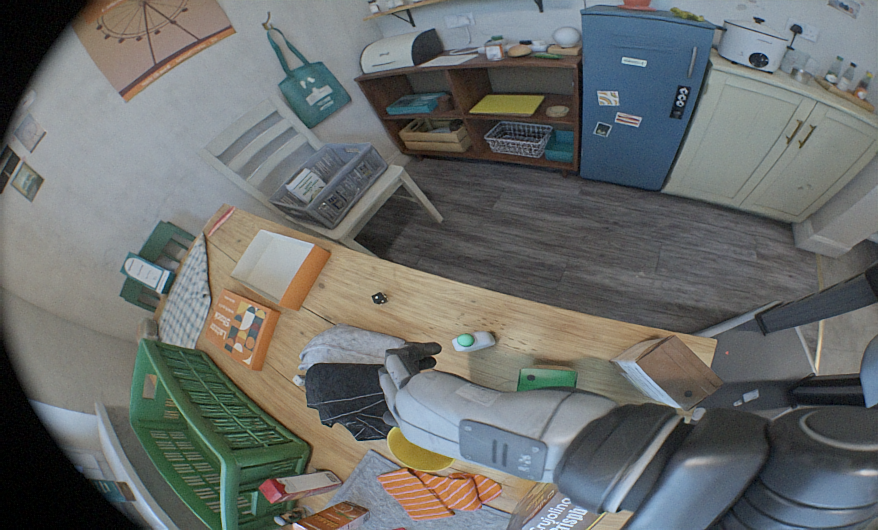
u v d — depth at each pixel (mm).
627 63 703
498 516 188
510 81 1230
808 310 487
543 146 1463
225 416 204
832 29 316
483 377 321
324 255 449
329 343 310
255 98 701
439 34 1019
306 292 419
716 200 1169
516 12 828
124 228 383
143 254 445
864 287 314
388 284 416
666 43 577
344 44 902
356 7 791
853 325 747
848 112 440
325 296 416
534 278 1169
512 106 1149
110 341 269
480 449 92
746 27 433
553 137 1416
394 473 228
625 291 1083
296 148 926
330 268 448
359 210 914
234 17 372
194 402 183
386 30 1015
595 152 1175
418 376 124
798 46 492
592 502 52
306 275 416
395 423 149
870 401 126
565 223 1309
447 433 100
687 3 557
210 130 598
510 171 1555
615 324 341
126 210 380
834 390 353
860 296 325
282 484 143
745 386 582
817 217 922
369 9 858
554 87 1198
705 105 742
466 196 1484
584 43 676
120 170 318
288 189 826
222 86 544
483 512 194
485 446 91
